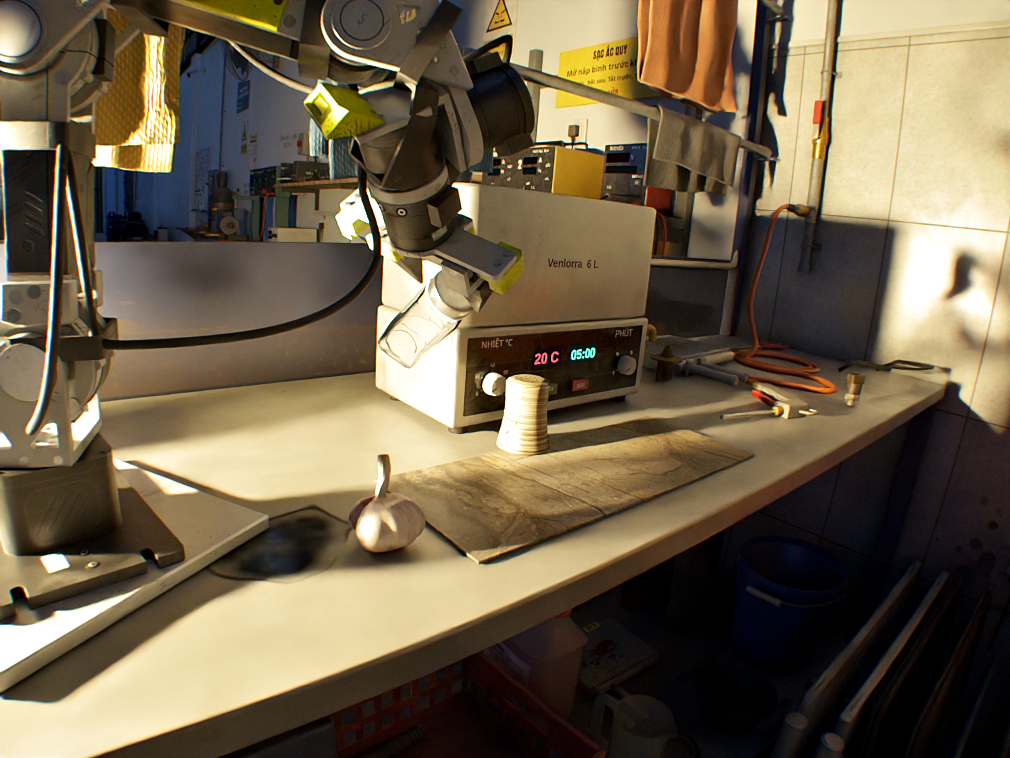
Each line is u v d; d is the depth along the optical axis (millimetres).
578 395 773
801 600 1126
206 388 753
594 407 820
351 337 875
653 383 976
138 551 347
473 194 603
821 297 1358
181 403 695
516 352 687
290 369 825
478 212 610
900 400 982
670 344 1155
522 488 541
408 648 326
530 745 949
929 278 1159
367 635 332
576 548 450
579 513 500
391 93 370
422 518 428
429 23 341
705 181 1257
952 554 1154
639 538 471
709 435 735
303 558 403
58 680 257
